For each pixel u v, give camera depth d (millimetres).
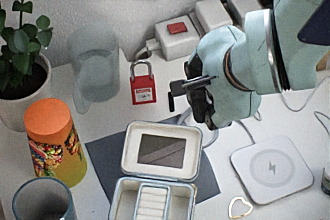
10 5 1102
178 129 1025
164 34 1188
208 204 1012
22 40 963
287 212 992
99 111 1140
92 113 1139
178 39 1178
